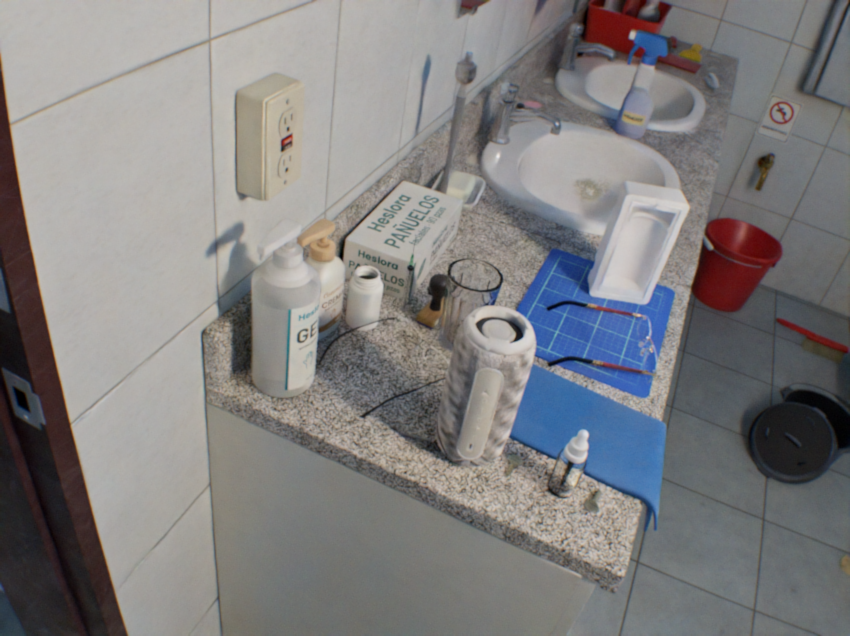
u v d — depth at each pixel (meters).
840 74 2.238
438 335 1.027
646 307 1.156
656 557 1.762
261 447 0.906
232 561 1.102
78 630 0.888
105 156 0.586
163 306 0.745
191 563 1.046
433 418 0.897
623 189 1.064
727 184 2.706
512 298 1.126
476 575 0.863
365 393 0.914
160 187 0.669
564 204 1.675
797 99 2.443
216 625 1.237
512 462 0.854
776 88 2.455
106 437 0.731
